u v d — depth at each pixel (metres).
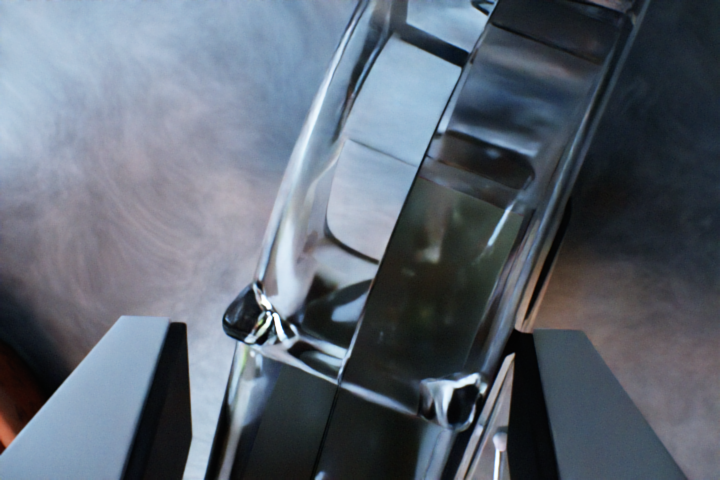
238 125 0.195
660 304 0.184
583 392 0.140
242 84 0.191
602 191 0.178
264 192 0.200
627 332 0.189
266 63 0.187
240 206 0.203
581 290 0.188
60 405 0.136
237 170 0.199
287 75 0.187
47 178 0.215
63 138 0.209
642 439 0.132
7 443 0.222
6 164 0.217
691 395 0.190
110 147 0.207
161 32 0.191
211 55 0.190
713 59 0.162
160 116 0.199
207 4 0.185
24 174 0.217
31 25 0.199
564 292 0.189
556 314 0.192
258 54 0.187
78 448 0.129
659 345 0.188
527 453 0.138
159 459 0.136
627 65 0.167
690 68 0.164
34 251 0.226
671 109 0.168
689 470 0.198
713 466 0.196
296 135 0.192
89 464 0.126
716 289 0.179
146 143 0.203
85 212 0.216
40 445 0.129
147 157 0.205
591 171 0.177
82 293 0.227
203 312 0.218
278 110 0.191
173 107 0.198
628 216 0.178
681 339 0.186
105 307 0.227
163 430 0.138
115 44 0.195
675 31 0.162
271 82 0.188
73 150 0.210
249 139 0.195
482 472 0.214
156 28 0.191
